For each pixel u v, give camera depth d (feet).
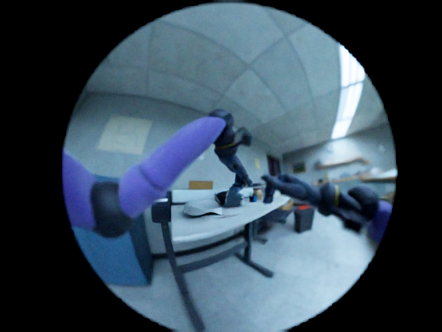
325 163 7.030
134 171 0.263
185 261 2.286
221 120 0.536
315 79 1.668
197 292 1.002
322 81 1.557
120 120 1.784
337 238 1.634
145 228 2.086
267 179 0.531
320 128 5.033
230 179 5.158
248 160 6.537
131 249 0.872
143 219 2.119
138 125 2.418
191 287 1.138
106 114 1.194
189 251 2.857
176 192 1.350
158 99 2.972
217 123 0.523
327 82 1.442
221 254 1.913
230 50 1.419
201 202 1.190
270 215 4.848
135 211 0.246
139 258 0.965
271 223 6.133
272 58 1.527
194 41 0.918
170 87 2.580
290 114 4.521
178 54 1.238
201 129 0.459
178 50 1.084
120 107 1.670
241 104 4.256
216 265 2.310
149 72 1.438
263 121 5.644
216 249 3.434
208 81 2.748
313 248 1.999
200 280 1.485
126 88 1.446
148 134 2.748
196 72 2.207
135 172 0.263
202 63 1.856
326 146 6.852
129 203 0.219
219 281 1.526
